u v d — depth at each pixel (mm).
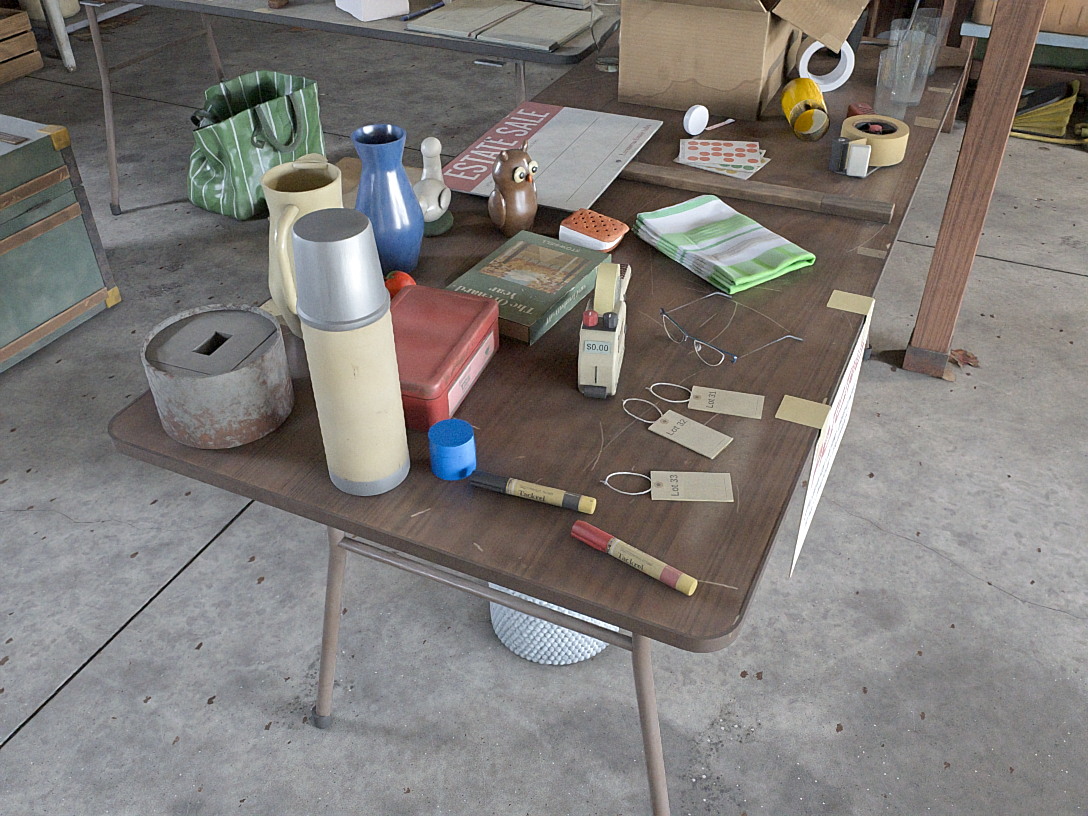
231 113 3312
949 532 2051
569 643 1757
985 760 1632
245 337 1134
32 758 1649
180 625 1872
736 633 920
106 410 2403
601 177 1635
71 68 4327
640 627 925
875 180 1671
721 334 1302
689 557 984
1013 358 2547
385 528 1020
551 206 1552
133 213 3243
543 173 1649
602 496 1056
